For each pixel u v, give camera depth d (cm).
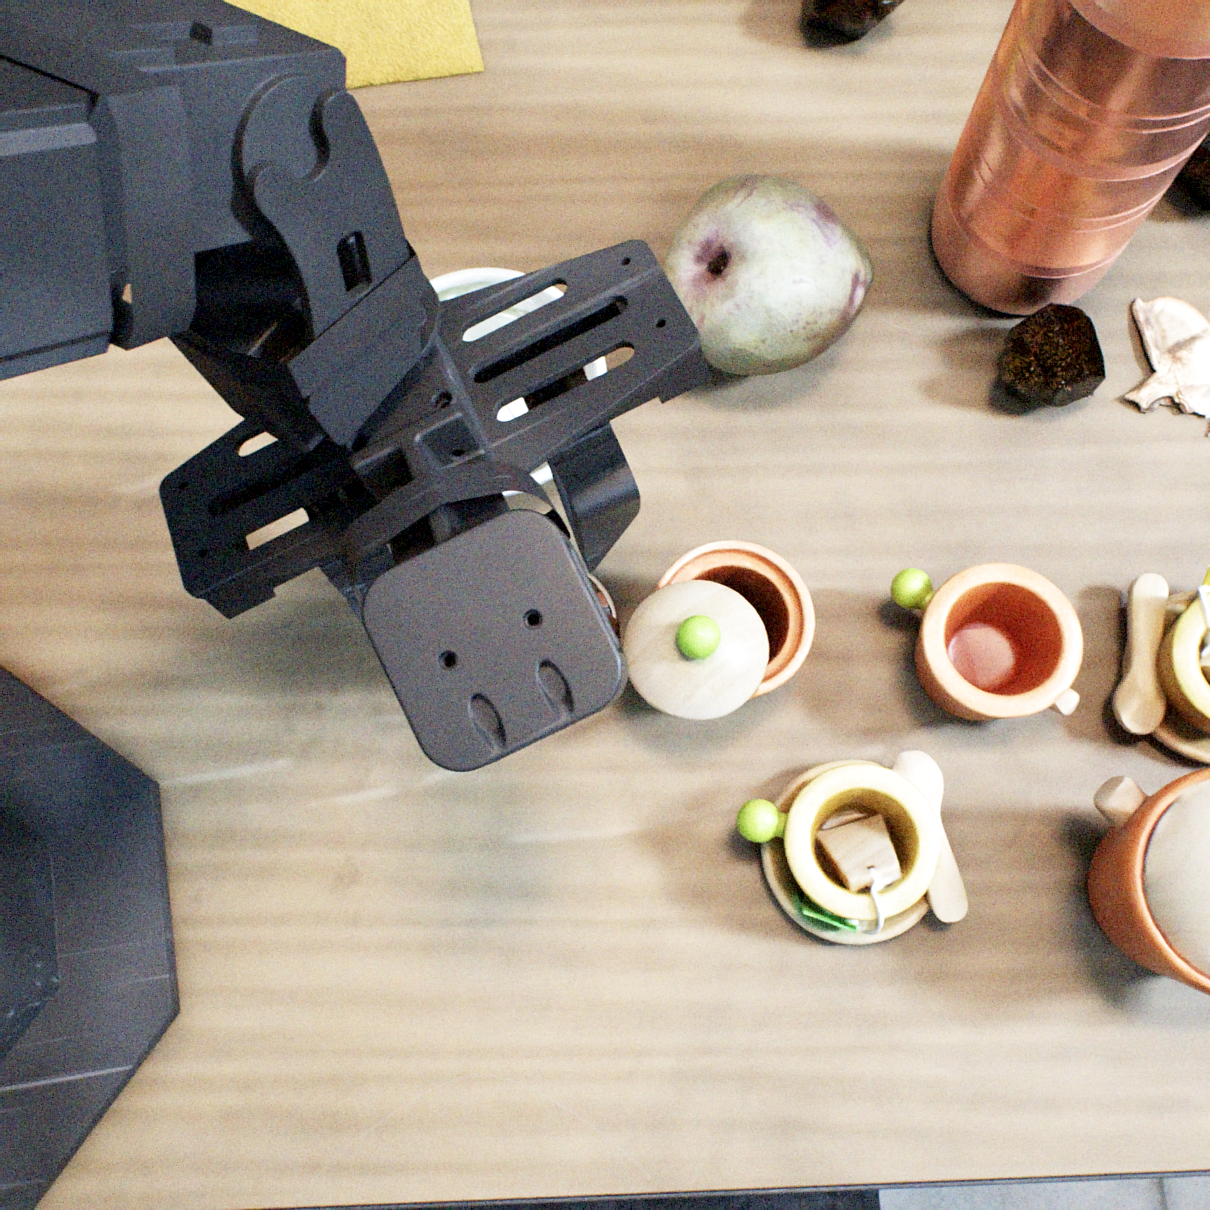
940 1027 45.7
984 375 51.3
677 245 47.4
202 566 33.7
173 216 20.4
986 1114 45.0
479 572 27.1
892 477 50.4
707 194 47.4
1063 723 48.0
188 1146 45.5
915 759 46.2
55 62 19.5
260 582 35.0
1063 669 44.4
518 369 33.7
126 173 19.3
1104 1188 127.2
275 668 49.4
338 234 25.4
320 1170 45.2
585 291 34.2
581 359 33.3
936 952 46.3
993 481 50.3
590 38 55.4
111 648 49.8
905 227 52.9
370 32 55.6
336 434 28.2
